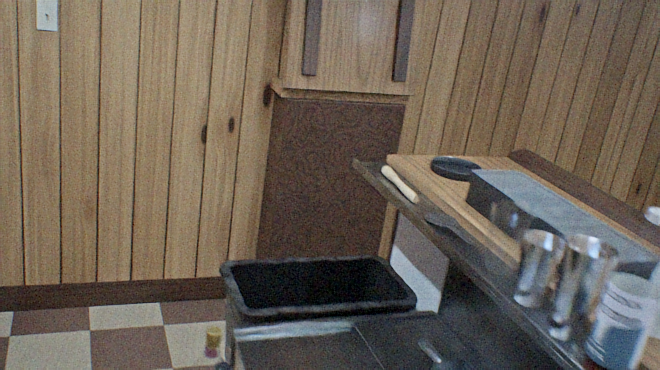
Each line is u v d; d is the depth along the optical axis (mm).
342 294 2007
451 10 2927
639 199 3799
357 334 1617
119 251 2833
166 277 2958
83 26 2441
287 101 2624
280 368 1449
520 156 2099
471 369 1444
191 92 2673
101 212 2739
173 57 2595
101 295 2876
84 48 2471
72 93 2519
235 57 2679
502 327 1485
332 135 2750
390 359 1525
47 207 2654
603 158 3580
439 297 1835
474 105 3166
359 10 2613
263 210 2939
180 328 2824
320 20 2543
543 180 1962
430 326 1684
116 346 2646
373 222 2991
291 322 1596
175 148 2741
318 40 2559
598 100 3412
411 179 1844
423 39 2935
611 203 1768
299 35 2550
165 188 2794
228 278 1769
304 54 2552
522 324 1217
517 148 3352
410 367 1507
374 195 2936
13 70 2417
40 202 2637
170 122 2691
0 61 2391
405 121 3067
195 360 2635
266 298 1918
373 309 1740
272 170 2809
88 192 2688
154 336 2744
